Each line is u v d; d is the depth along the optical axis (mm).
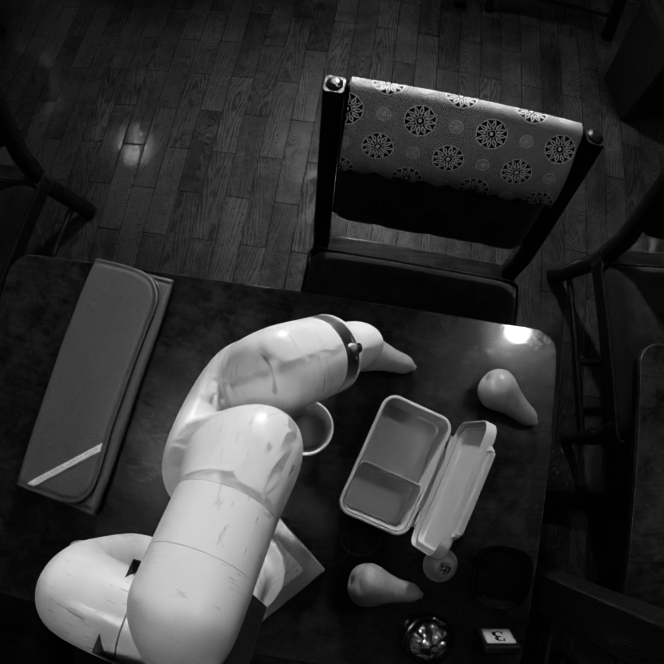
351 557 864
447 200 1027
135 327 902
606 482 1526
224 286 955
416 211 1076
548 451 909
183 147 1719
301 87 1780
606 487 1523
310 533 870
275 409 429
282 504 403
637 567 867
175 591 321
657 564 868
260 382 459
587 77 1838
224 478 378
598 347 1615
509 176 932
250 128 1739
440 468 853
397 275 1213
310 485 887
